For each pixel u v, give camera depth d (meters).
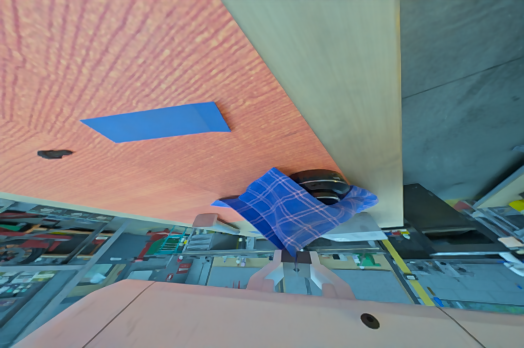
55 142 0.098
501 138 1.006
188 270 5.416
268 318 0.061
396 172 0.134
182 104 0.074
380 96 0.072
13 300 2.796
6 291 2.873
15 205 0.928
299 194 0.111
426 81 0.684
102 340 0.055
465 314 0.060
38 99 0.072
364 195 0.149
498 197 1.577
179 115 0.079
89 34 0.051
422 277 2.863
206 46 0.054
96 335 0.057
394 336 0.053
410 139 1.013
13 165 0.122
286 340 0.053
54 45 0.054
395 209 0.233
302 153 0.109
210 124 0.084
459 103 0.781
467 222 1.169
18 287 2.926
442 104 0.785
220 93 0.070
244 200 0.154
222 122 0.079
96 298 0.073
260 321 0.060
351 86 0.068
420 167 1.321
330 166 0.124
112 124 0.085
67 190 0.166
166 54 0.056
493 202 1.714
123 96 0.071
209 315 0.063
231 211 0.238
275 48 0.055
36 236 2.120
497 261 2.451
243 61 0.058
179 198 0.188
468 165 1.294
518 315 0.059
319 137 0.096
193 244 2.184
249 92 0.069
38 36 0.052
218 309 0.065
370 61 0.059
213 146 0.102
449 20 0.510
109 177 0.140
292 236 0.114
